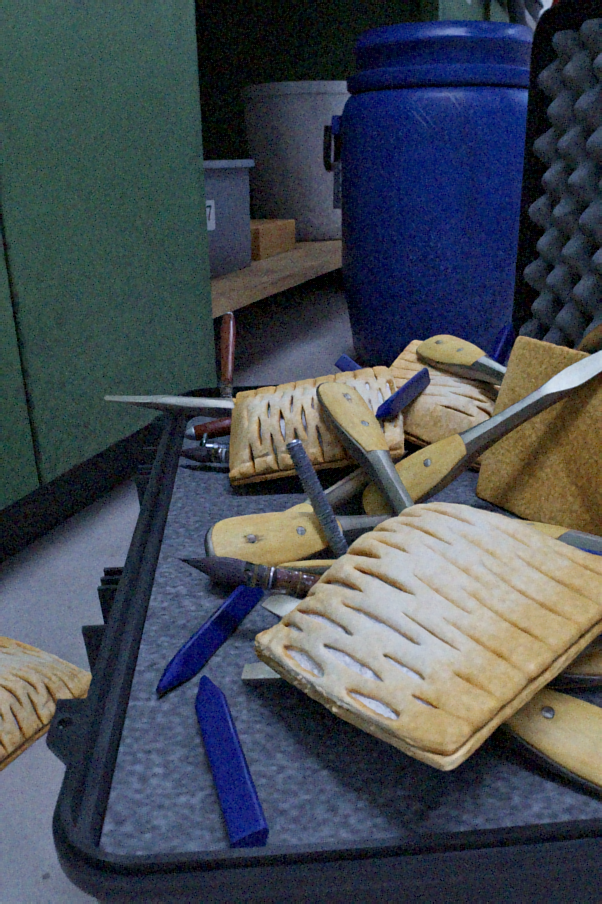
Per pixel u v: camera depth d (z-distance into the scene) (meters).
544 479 0.457
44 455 0.650
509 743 0.280
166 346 0.812
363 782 0.275
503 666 0.245
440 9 1.818
